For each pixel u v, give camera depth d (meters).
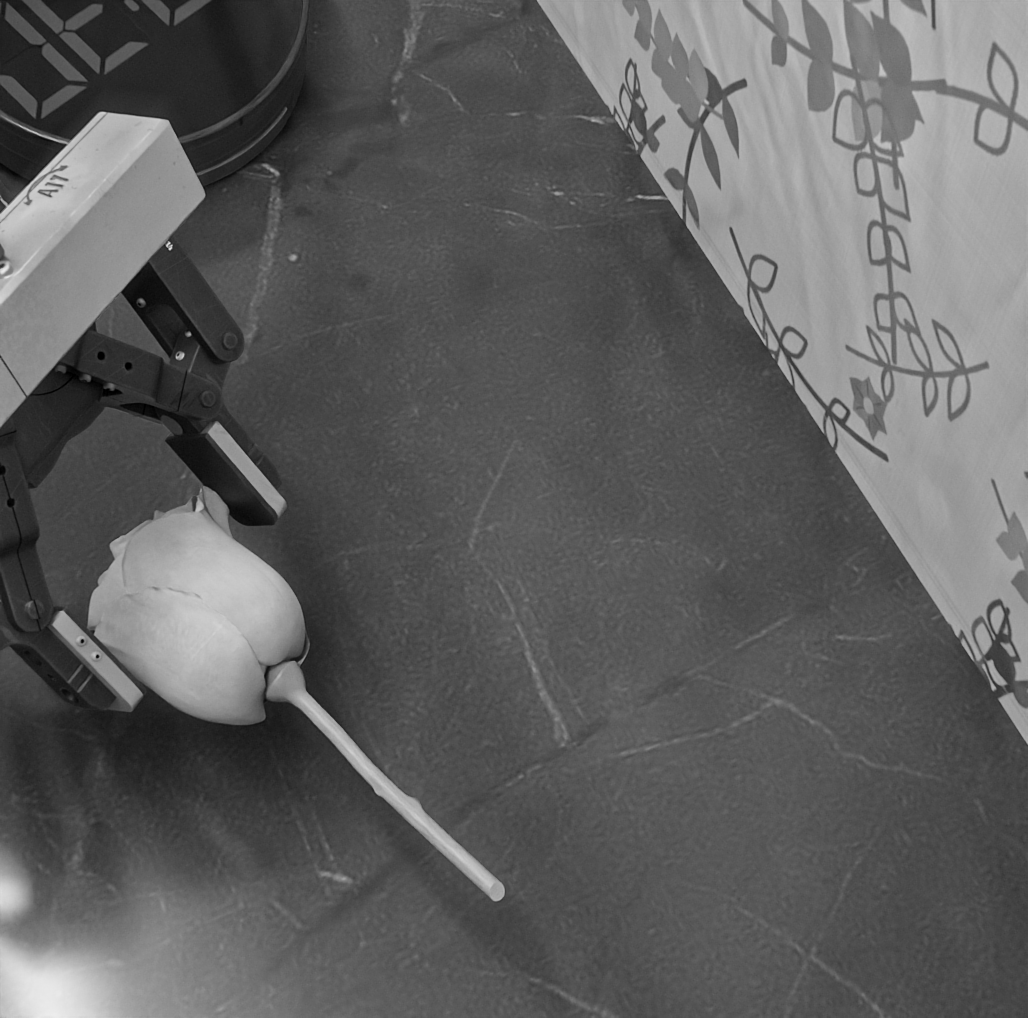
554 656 0.617
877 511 0.655
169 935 0.557
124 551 0.526
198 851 0.573
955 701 0.615
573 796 0.589
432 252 0.716
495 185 0.738
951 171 0.537
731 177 0.677
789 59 0.606
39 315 0.420
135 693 0.516
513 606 0.628
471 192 0.735
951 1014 0.554
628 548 0.643
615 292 0.709
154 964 0.552
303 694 0.532
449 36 0.786
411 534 0.642
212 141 0.703
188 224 0.719
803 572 0.641
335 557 0.636
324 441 0.663
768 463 0.666
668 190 0.735
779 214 0.650
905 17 0.533
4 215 0.433
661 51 0.698
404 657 0.615
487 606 0.627
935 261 0.562
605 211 0.733
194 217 0.721
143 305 0.538
